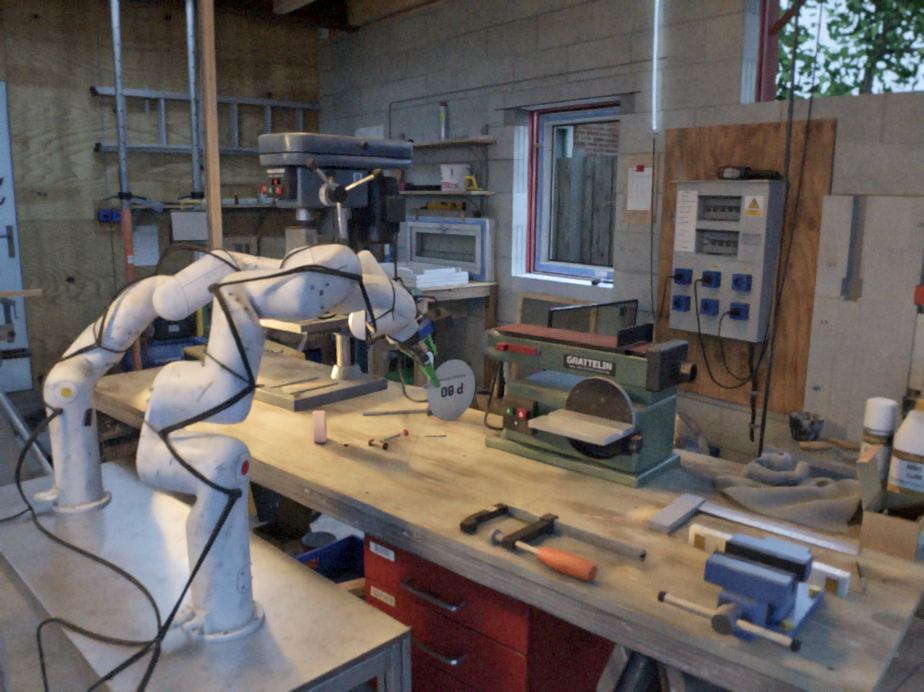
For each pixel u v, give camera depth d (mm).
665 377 1389
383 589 1501
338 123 6041
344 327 2041
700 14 3386
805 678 825
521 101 4373
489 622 1314
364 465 1496
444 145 4817
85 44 5084
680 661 939
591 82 3944
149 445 1110
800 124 3067
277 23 5918
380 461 1520
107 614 1190
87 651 1089
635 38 3686
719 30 3321
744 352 3405
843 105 2934
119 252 5461
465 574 1178
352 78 5797
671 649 945
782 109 3138
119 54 4514
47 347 5253
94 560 1370
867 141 2879
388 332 1640
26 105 4922
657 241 3736
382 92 5495
